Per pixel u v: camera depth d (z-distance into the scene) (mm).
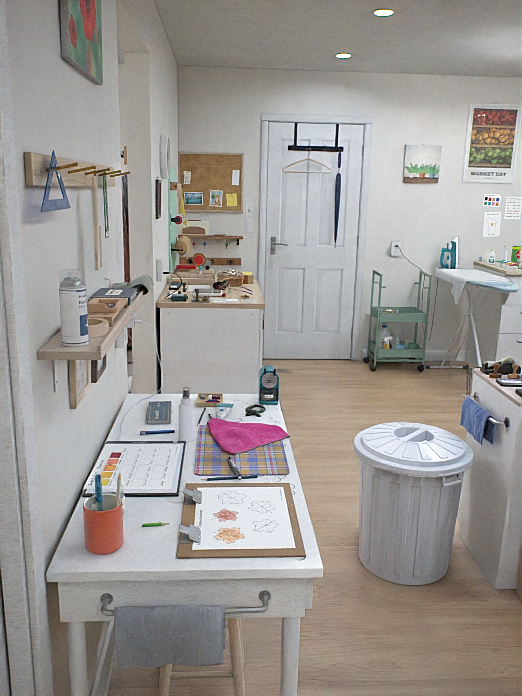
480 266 5344
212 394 2265
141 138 3145
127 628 1222
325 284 5471
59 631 1416
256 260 5377
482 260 5498
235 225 5294
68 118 1465
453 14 3372
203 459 1745
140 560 1275
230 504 1498
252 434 1889
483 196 5362
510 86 5155
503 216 5414
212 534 1367
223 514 1452
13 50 1077
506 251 5207
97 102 1804
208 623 1231
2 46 977
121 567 1251
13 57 1077
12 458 1091
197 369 3532
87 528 1283
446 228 5409
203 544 1328
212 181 5182
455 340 5140
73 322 1246
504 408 2351
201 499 1519
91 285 1739
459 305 5585
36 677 1220
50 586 1338
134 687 1910
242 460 1744
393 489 2345
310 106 5098
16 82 1094
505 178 5328
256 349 3524
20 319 1074
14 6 1080
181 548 1312
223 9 3381
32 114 1187
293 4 3258
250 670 1988
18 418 1090
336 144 5182
